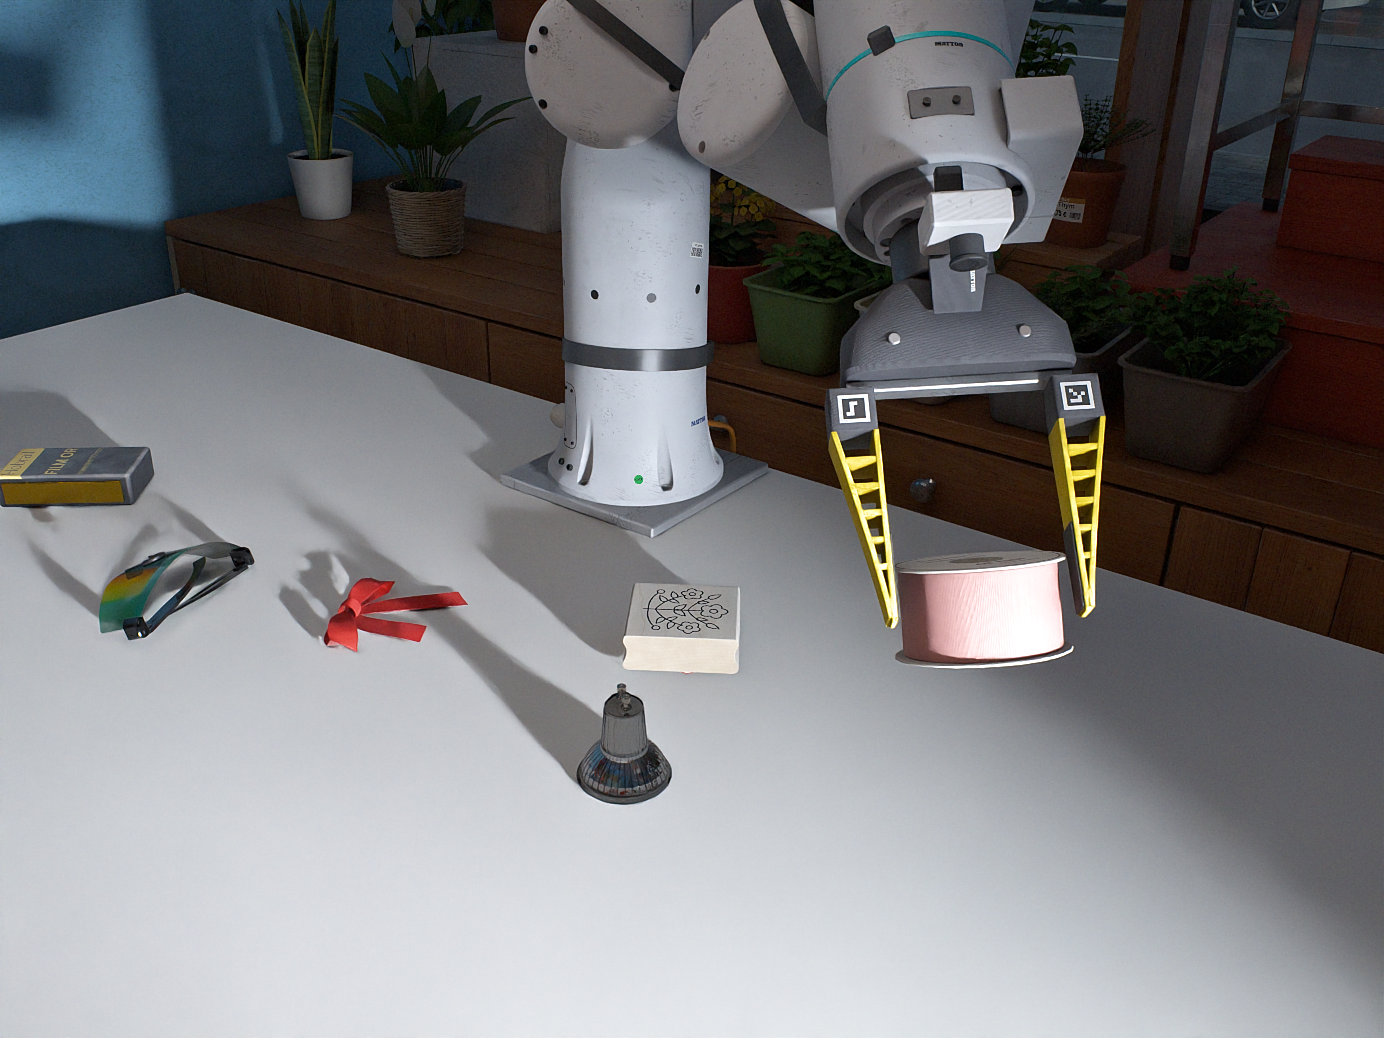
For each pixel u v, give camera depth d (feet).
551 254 8.124
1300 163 6.291
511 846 2.416
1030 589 1.840
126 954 2.151
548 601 3.243
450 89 8.646
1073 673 2.987
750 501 3.791
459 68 8.533
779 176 2.411
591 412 3.645
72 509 3.662
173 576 3.322
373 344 7.875
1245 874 2.379
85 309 8.538
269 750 2.666
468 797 2.543
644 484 3.669
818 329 6.009
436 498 3.771
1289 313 5.494
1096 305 5.564
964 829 2.483
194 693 2.847
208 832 2.433
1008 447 5.573
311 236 8.478
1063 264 5.994
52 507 3.672
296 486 3.828
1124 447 5.460
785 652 3.047
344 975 2.121
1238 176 21.193
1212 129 5.736
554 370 7.036
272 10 9.047
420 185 7.896
